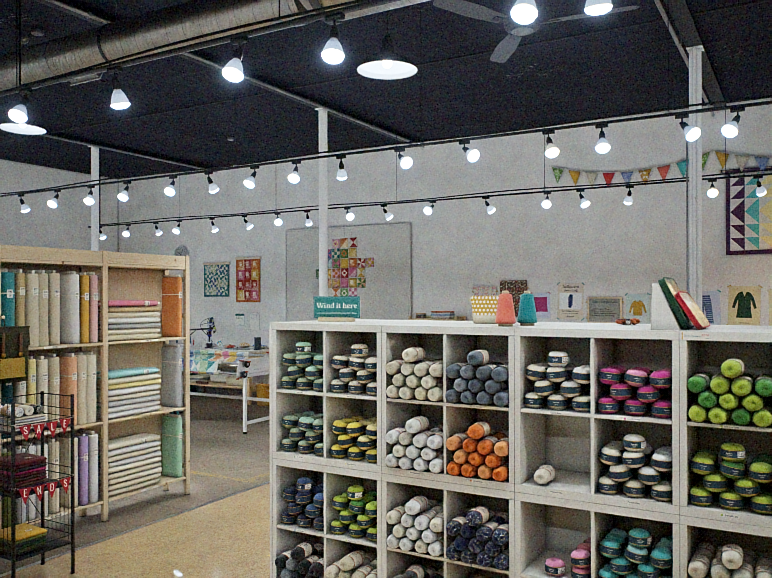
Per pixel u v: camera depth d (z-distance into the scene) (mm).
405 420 3878
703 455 3055
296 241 12231
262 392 11729
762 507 2849
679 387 2998
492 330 3407
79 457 5551
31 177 12917
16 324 5110
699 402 2933
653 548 3284
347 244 11709
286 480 4140
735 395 2894
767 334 2829
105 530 5484
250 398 10319
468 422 3767
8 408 4388
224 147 11508
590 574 3207
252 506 6103
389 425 3728
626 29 6466
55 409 5343
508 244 10382
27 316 5177
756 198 8750
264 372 9653
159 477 6420
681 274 9212
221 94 8503
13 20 6219
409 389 3616
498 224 10459
